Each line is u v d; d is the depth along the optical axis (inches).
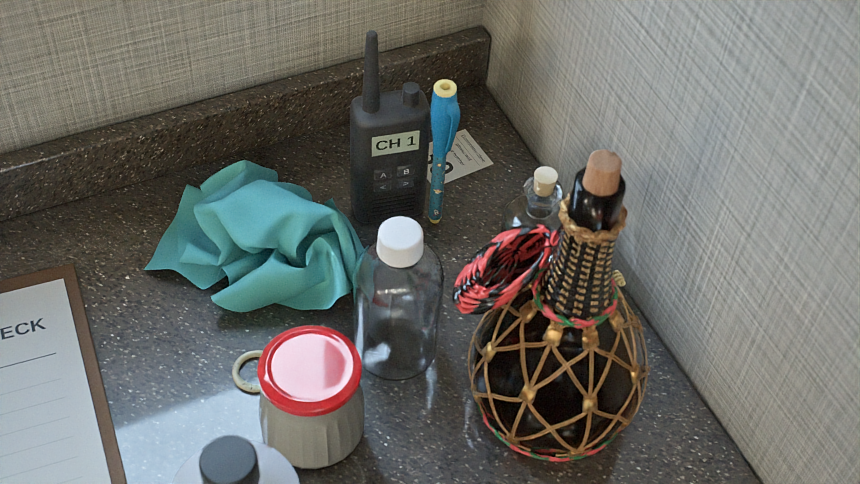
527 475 32.31
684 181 31.66
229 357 34.26
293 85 38.37
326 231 35.81
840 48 24.47
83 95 35.82
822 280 27.38
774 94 26.95
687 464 32.76
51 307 34.82
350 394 30.03
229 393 33.50
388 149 35.12
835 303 27.19
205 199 34.92
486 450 32.73
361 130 34.37
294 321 35.16
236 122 38.14
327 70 38.89
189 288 35.75
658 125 32.04
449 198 38.51
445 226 37.76
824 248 26.95
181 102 37.66
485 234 37.62
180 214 36.51
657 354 35.02
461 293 29.58
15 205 36.74
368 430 32.96
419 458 32.48
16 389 33.03
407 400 33.62
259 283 34.13
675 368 34.74
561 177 38.67
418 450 32.63
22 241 36.59
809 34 25.23
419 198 37.22
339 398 29.87
